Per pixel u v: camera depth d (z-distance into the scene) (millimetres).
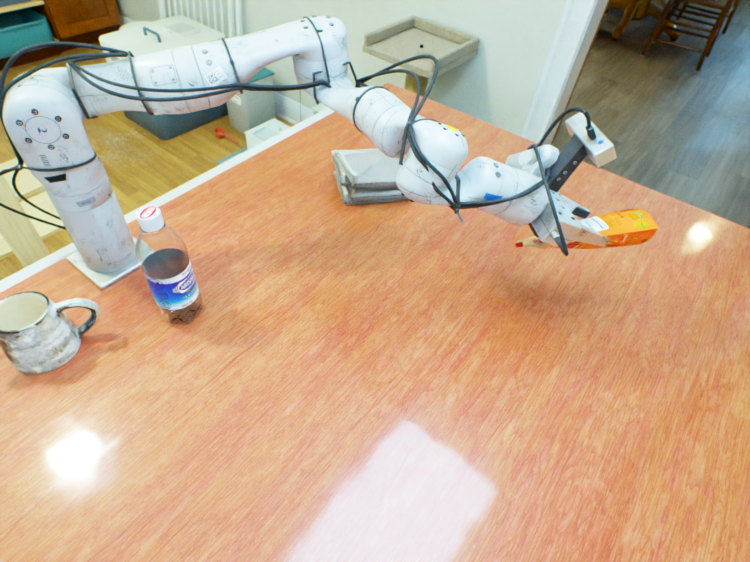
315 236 972
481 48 1781
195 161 2397
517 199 643
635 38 4050
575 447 698
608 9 4381
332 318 830
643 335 852
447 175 599
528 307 879
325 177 1113
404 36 1800
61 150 674
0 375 714
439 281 909
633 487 663
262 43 709
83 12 3035
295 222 997
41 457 637
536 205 654
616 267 969
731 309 911
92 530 582
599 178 1189
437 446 684
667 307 903
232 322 810
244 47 704
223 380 733
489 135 1297
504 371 779
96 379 720
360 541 593
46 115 634
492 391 752
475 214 1057
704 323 881
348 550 586
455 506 630
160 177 2288
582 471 674
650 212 1106
